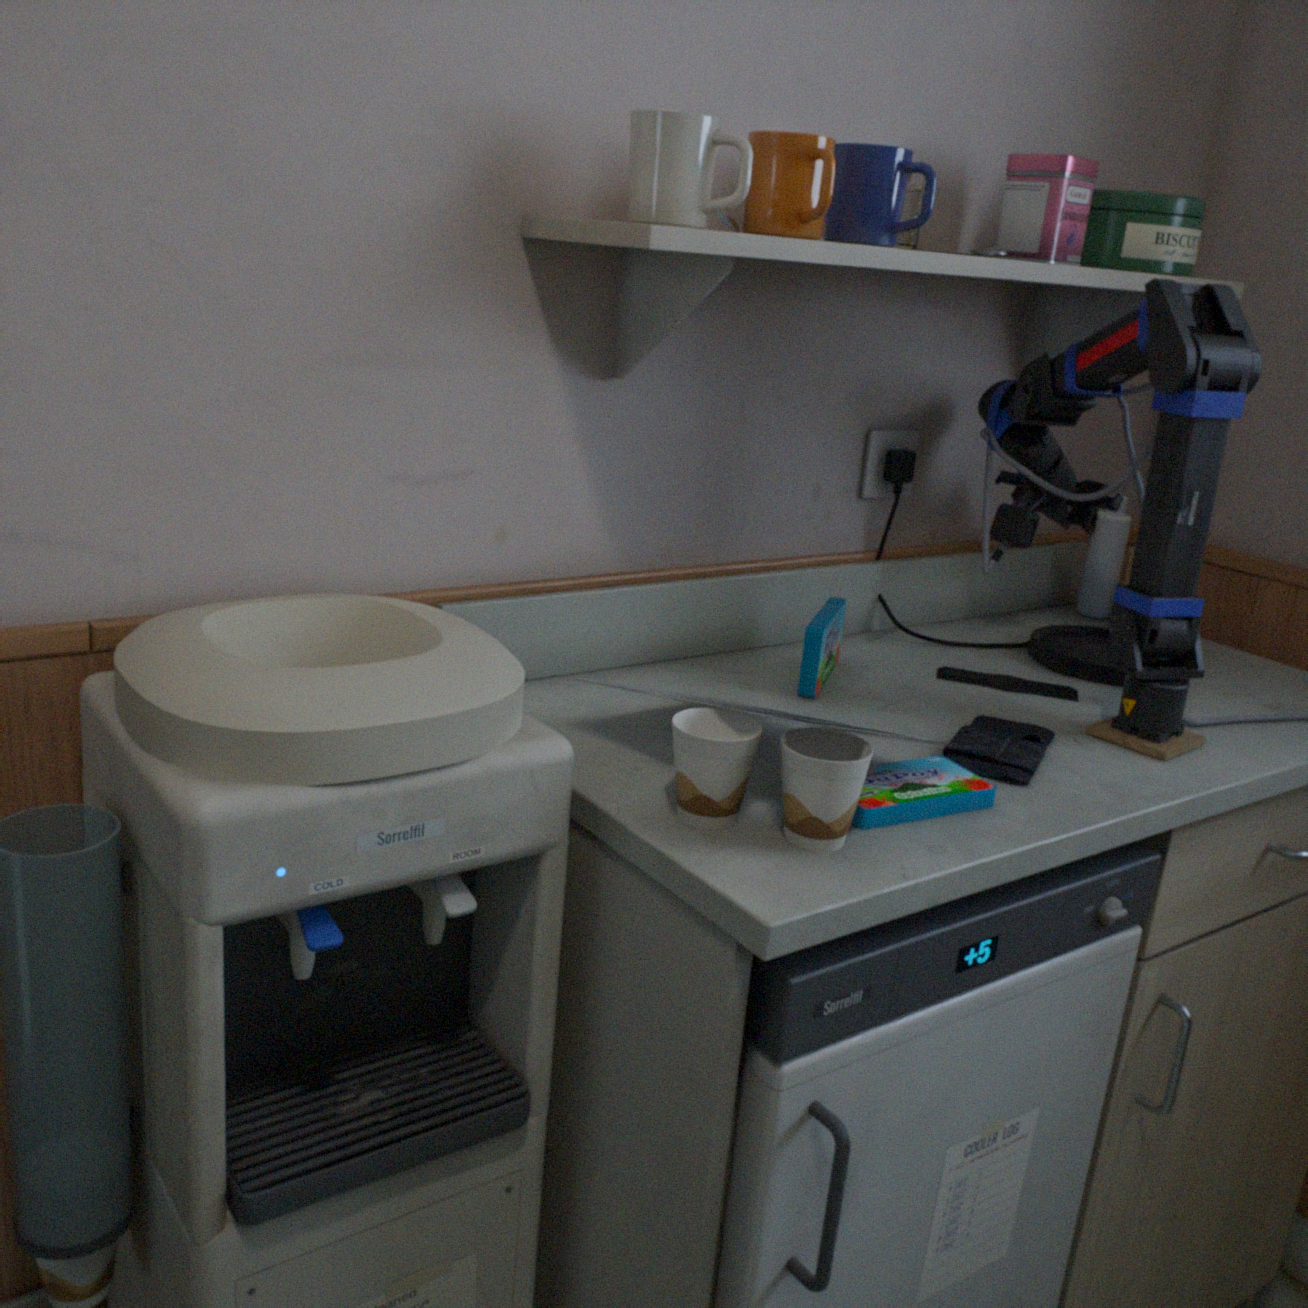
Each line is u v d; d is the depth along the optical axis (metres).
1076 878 1.149
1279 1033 1.514
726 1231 1.047
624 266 1.292
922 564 1.653
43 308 1.007
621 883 1.057
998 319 1.643
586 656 1.381
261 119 1.060
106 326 1.037
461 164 1.170
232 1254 0.963
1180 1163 1.459
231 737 0.879
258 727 0.877
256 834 0.873
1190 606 1.287
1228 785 1.234
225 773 0.887
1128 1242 1.439
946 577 1.688
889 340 1.543
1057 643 1.599
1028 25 1.525
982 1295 1.260
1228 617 1.842
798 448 1.509
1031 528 1.558
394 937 1.103
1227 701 1.485
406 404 1.207
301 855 0.898
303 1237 0.998
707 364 1.397
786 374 1.465
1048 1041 1.190
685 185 1.141
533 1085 1.099
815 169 1.200
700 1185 1.010
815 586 1.552
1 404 1.010
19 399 1.016
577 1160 1.165
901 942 1.015
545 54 1.186
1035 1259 1.304
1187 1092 1.414
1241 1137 1.539
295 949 0.968
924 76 1.455
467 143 1.168
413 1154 1.019
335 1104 1.086
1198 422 1.237
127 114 1.002
